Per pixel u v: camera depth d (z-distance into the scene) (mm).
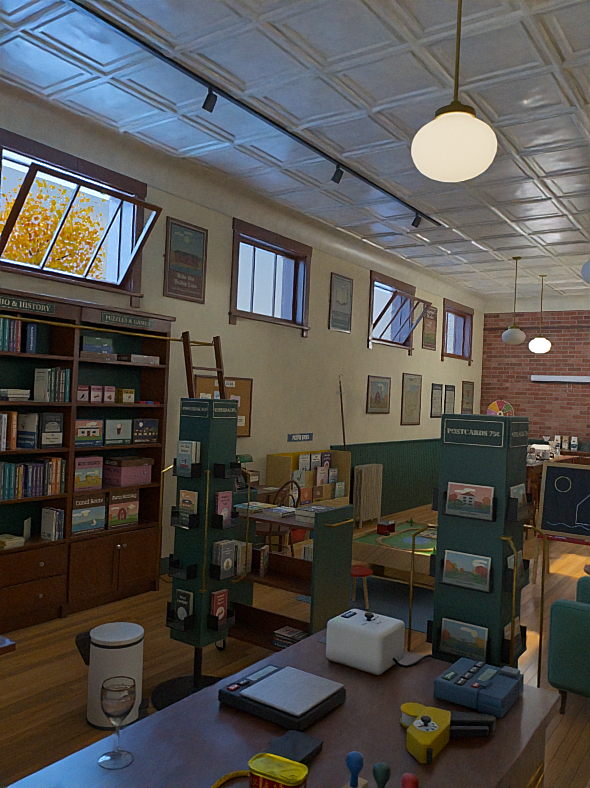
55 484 4574
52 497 4529
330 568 3862
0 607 4219
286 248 7166
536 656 4314
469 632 2076
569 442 11462
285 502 6454
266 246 7046
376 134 4880
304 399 7565
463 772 1278
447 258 8923
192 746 1329
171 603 3496
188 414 3459
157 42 3684
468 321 11840
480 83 4014
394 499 9535
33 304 4343
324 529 3793
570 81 3936
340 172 5411
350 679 1678
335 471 7845
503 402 12123
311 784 1217
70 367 4651
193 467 3352
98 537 4850
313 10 3330
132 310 5001
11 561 4271
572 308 11520
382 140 4988
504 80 3943
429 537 5772
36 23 3580
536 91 4104
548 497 6183
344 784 1221
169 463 5846
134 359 5082
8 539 4348
